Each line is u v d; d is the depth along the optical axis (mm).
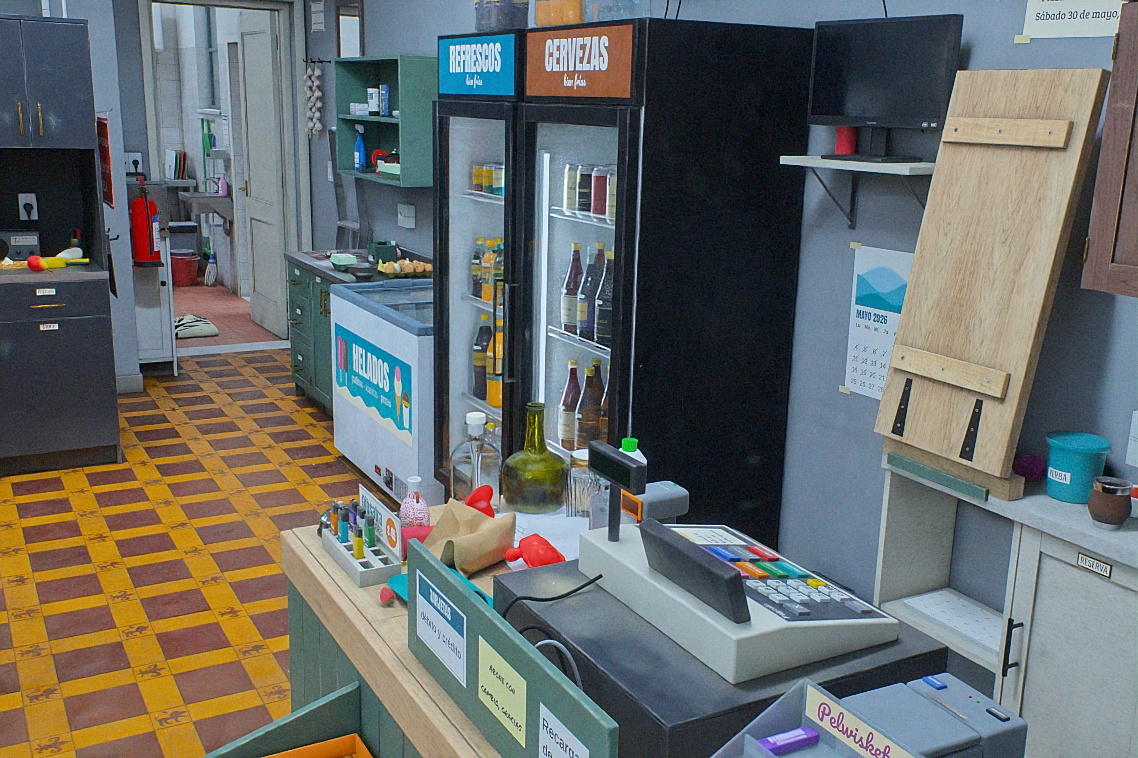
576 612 1546
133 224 6512
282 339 8180
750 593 1481
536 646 1399
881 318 3152
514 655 1327
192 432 5903
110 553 4349
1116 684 2346
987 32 2761
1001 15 2723
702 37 3070
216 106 10398
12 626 3752
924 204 2981
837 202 3167
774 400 3487
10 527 4581
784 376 3485
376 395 4913
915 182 3001
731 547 1661
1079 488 2491
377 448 4970
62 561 4267
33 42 4810
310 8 7360
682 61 3056
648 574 1524
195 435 5853
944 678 1401
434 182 4204
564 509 2231
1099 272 2308
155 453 5547
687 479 3387
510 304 3752
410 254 6192
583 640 1466
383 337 4766
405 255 6259
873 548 3270
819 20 3261
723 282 3289
